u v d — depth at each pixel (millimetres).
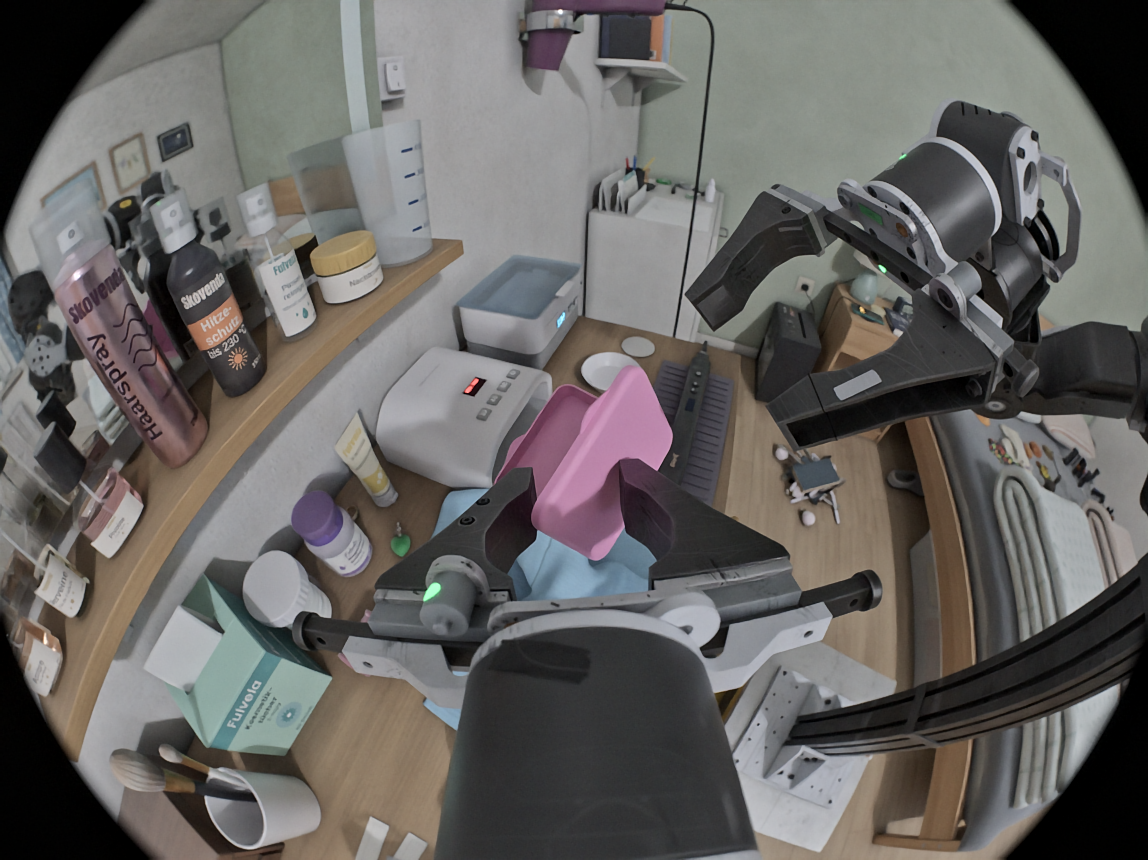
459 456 418
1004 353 72
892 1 467
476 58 399
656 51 724
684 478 473
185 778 100
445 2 284
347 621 95
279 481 356
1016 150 60
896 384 97
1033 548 505
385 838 186
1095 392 107
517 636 69
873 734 269
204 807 113
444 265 374
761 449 1500
